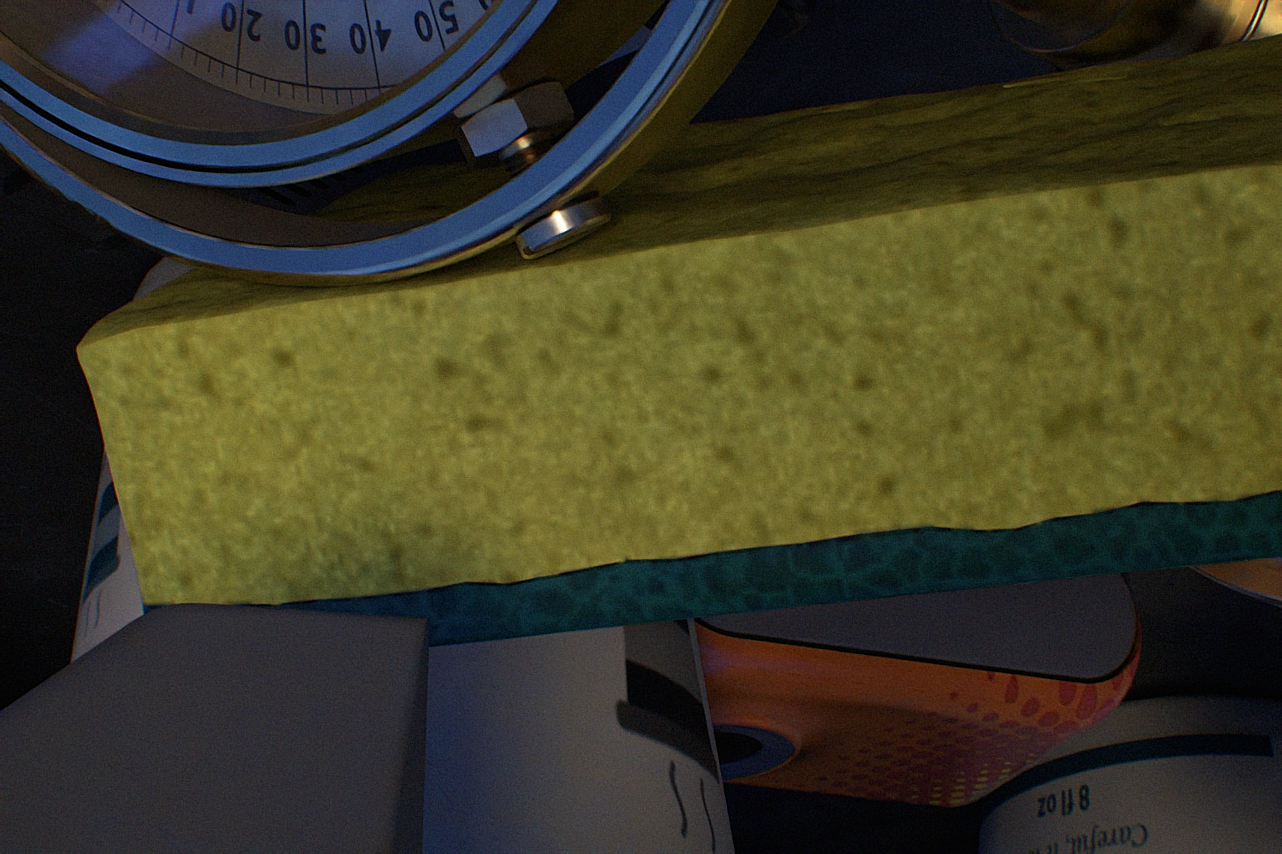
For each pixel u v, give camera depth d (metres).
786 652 0.429
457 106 0.191
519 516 0.205
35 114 0.213
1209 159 0.192
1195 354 0.190
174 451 0.210
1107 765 0.511
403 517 0.207
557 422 0.204
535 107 0.195
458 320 0.203
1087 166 0.196
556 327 0.201
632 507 0.204
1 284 0.379
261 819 0.132
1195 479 0.191
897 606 0.439
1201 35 0.244
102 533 0.359
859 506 0.199
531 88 0.196
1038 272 0.192
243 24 0.216
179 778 0.134
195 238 0.213
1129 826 0.504
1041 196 0.190
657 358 0.201
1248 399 0.189
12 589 0.460
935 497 0.198
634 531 0.204
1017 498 0.195
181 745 0.137
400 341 0.204
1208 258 0.188
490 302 0.202
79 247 0.372
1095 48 0.243
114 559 0.353
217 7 0.217
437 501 0.206
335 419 0.207
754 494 0.201
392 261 0.202
